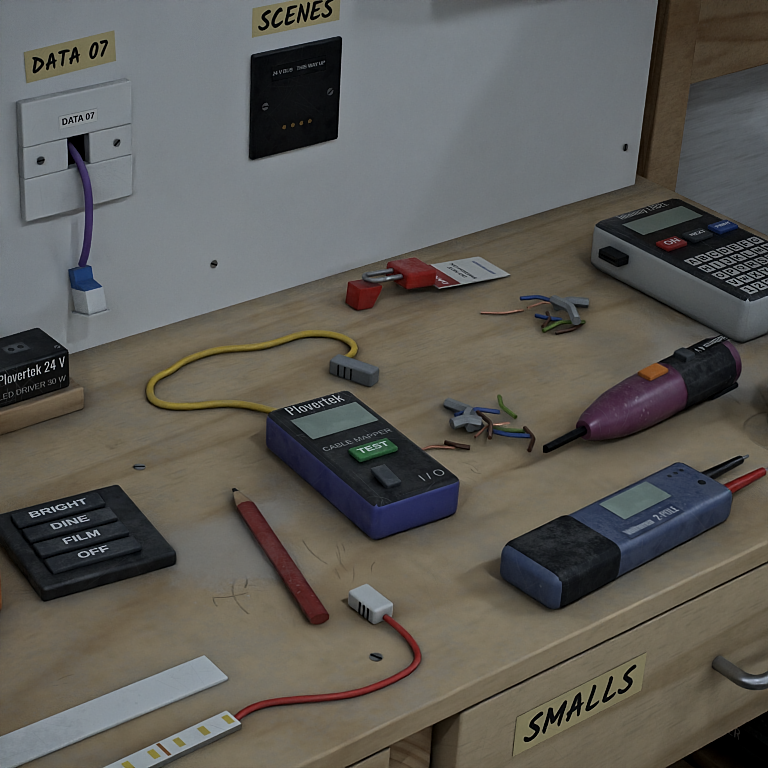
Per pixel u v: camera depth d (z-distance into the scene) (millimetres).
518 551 1158
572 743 1183
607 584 1177
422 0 1473
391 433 1263
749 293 1450
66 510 1190
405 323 1467
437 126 1540
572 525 1182
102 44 1302
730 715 1296
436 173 1562
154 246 1405
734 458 1286
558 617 1144
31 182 1303
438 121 1538
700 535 1230
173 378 1373
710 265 1489
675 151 1839
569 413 1359
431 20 1488
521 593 1164
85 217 1331
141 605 1132
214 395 1355
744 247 1522
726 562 1207
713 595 1217
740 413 1372
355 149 1493
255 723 1043
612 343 1457
